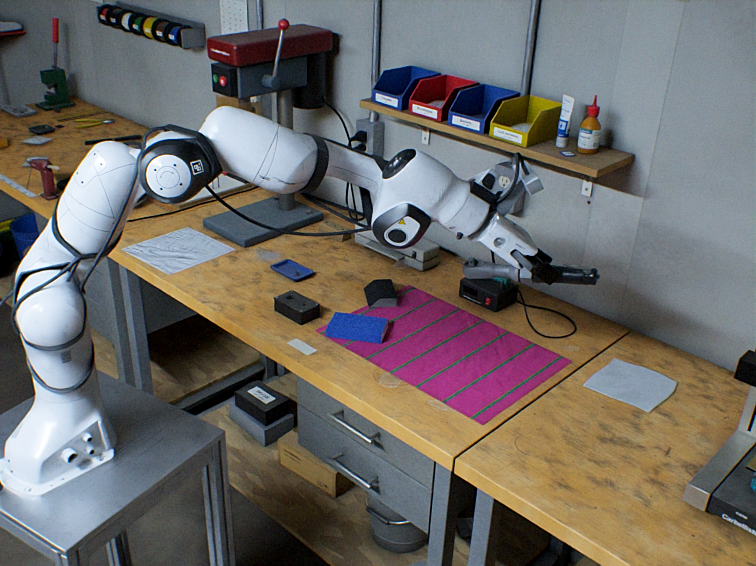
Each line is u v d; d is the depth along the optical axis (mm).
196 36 2684
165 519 2535
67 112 3305
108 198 1297
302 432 1910
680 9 1589
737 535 1333
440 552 1678
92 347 1453
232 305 1949
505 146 1798
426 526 1688
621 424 1587
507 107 1839
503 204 1386
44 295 1294
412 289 2052
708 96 1609
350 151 1429
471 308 1977
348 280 2085
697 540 1320
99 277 2431
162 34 2722
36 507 1403
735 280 1698
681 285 1790
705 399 1672
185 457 1531
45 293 1298
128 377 2557
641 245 1826
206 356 3037
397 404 1620
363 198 1479
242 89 2092
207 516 1702
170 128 1312
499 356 1788
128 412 1647
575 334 1885
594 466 1474
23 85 3853
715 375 1752
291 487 2426
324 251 2232
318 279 2084
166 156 1236
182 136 1284
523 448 1512
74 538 1343
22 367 3242
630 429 1574
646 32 1652
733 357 1761
